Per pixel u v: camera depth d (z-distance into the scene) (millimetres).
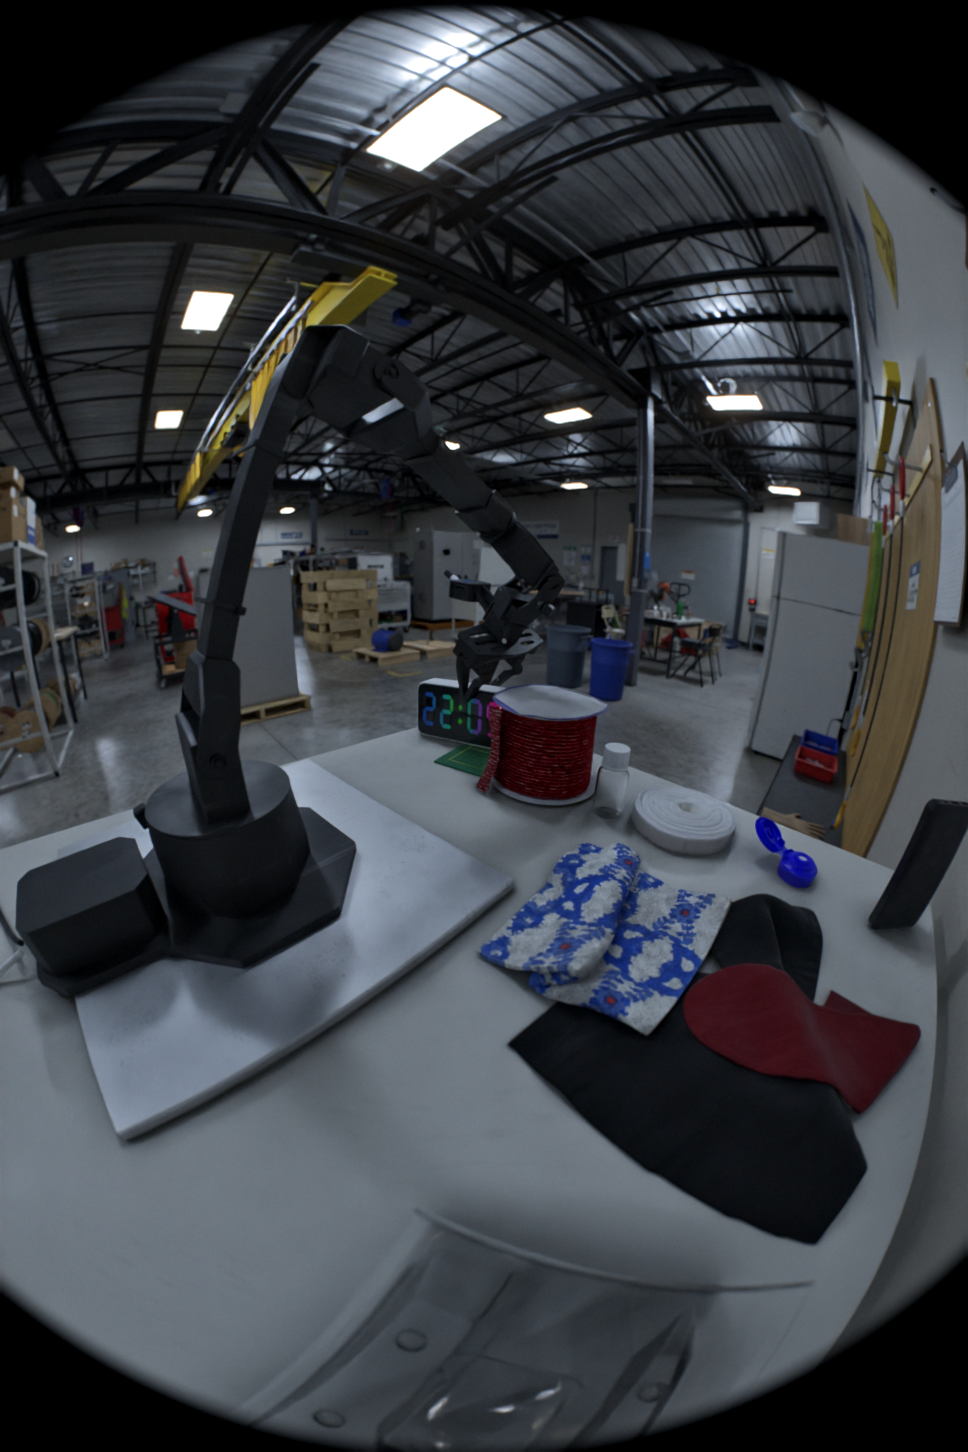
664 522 9432
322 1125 156
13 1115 83
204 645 259
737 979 225
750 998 207
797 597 2318
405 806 473
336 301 1971
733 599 8694
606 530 10789
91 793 2039
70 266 884
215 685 248
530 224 1717
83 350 1771
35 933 167
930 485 493
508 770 500
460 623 8602
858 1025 167
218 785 261
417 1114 169
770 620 2515
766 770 2573
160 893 281
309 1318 50
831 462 5116
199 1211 90
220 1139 134
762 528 7677
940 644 496
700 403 4366
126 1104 126
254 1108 158
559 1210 115
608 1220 106
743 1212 88
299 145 657
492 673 634
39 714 2003
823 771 1495
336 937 277
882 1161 73
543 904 325
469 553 8237
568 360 2867
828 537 6561
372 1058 201
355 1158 141
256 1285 61
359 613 6115
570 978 238
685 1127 145
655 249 1732
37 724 2072
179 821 260
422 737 665
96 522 9590
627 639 4458
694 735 3187
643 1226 98
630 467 8948
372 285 1659
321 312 2136
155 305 1977
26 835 1539
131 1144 111
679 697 4230
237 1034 192
